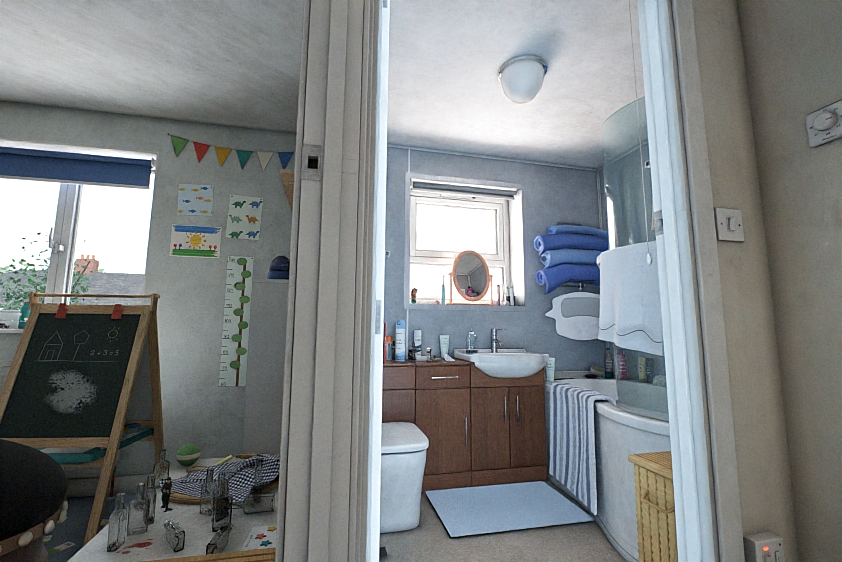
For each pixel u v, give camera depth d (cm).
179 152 255.1
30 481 29.5
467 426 241.4
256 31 180.1
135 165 253.9
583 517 197.4
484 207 328.5
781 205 100.0
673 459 99.2
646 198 279.7
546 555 166.5
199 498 113.0
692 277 96.1
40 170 240.8
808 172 94.5
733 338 96.7
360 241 70.9
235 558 80.1
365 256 76.2
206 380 242.5
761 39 106.0
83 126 244.1
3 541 26.9
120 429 171.9
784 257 99.0
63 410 173.0
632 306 162.7
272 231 263.1
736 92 108.0
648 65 112.0
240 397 245.8
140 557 85.5
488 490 228.7
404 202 287.7
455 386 242.8
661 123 105.4
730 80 108.1
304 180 68.7
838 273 88.1
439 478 233.7
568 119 254.1
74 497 217.3
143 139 251.5
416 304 279.9
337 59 71.8
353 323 67.6
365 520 71.4
